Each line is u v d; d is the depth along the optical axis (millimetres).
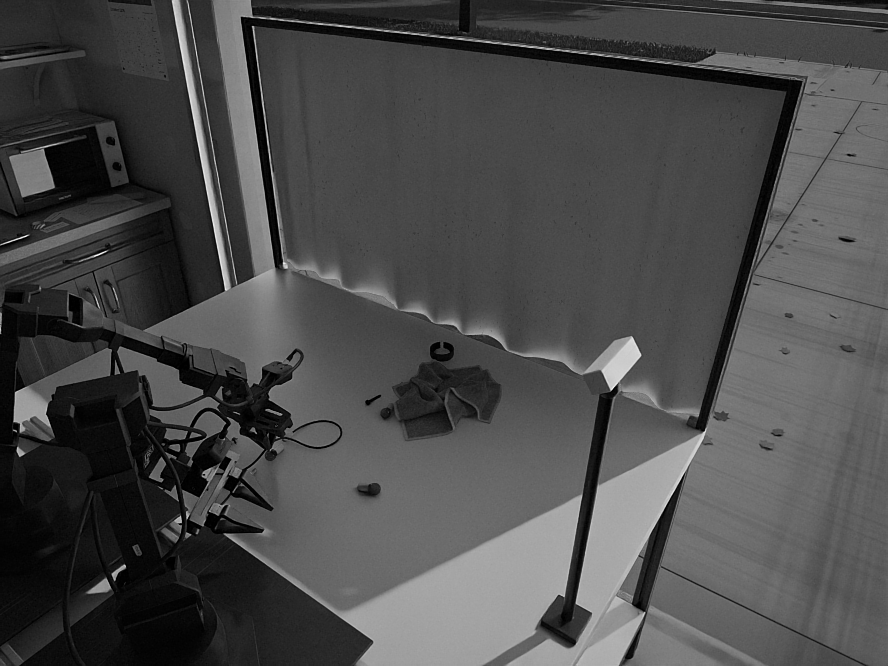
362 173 1717
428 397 1451
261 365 1598
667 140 1220
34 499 1060
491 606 1036
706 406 1375
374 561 1108
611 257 1394
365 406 1466
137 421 729
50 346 2308
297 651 929
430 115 1512
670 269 1337
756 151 1135
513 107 1383
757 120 1111
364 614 1022
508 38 11880
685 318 1340
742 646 1864
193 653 838
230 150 2206
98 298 2403
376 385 1533
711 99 1147
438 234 1632
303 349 1660
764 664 1817
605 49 10960
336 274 1981
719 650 1854
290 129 1803
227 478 1051
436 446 1356
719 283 1276
